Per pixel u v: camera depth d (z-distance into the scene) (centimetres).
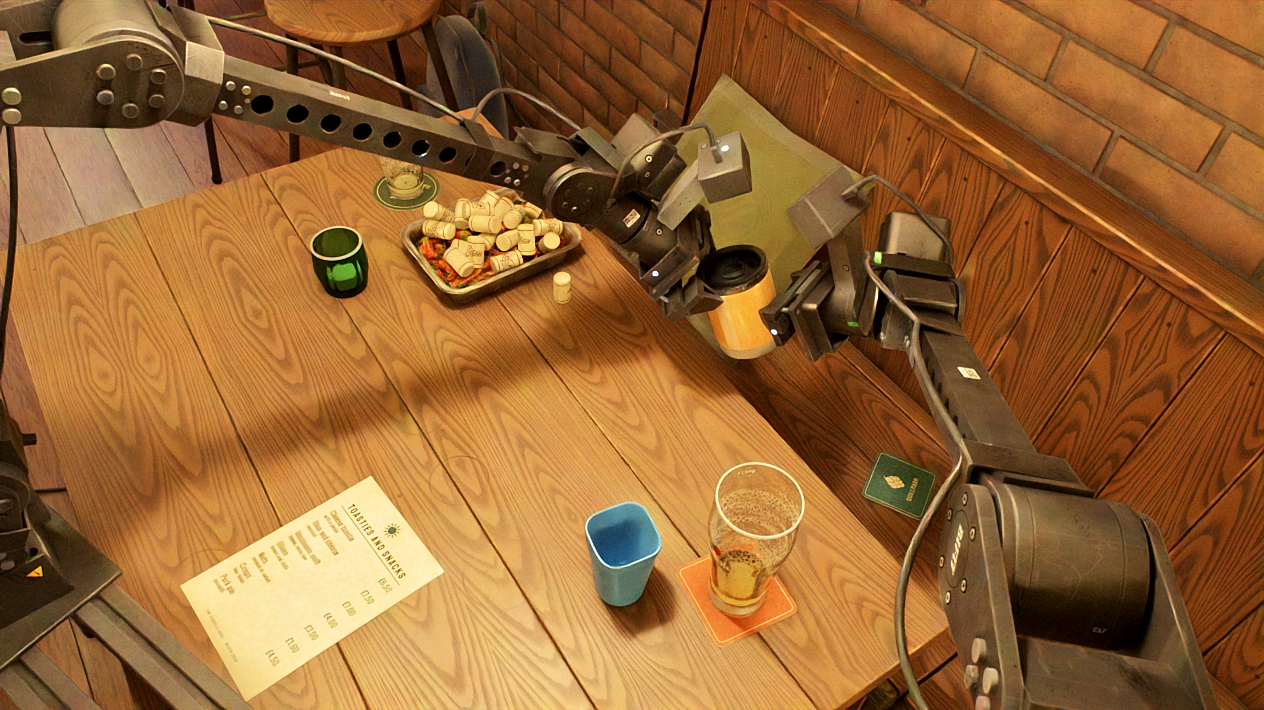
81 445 103.2
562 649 90.4
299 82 70.5
